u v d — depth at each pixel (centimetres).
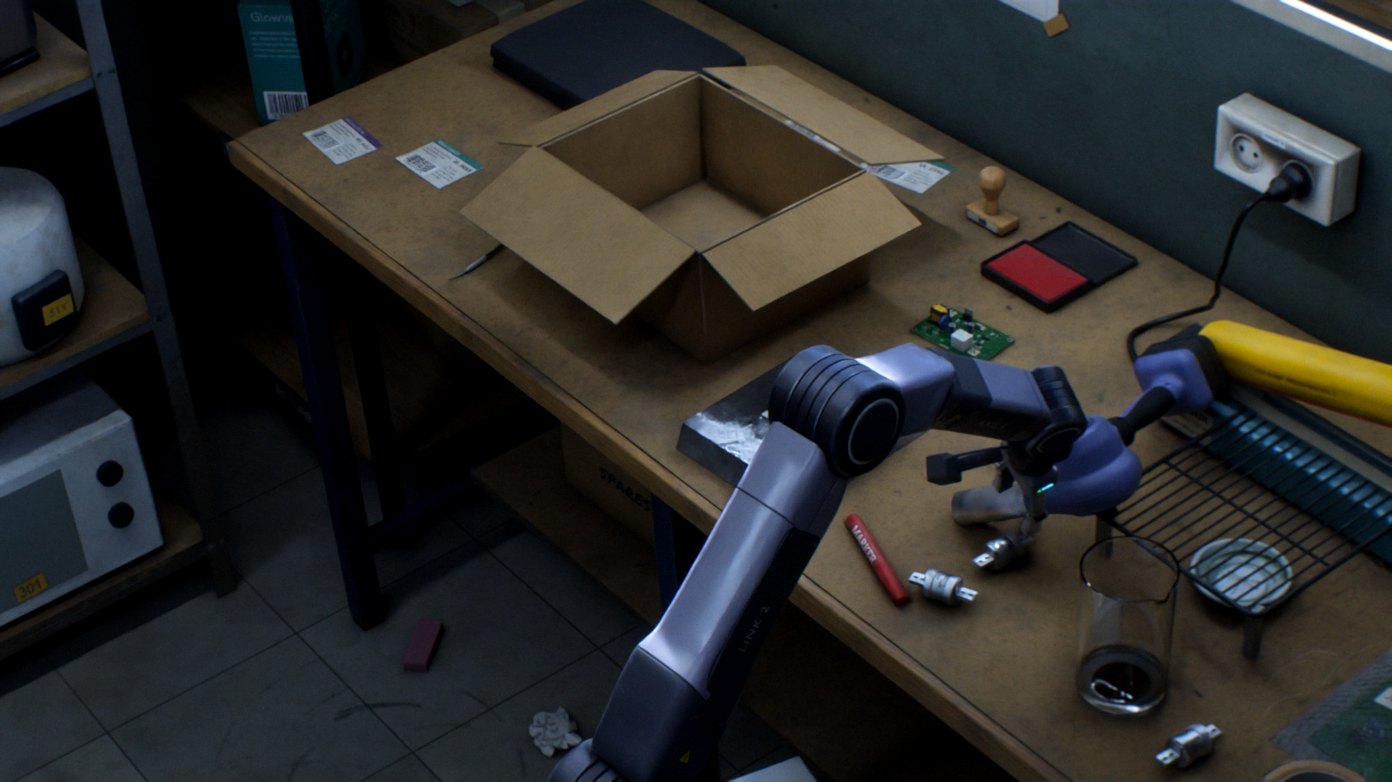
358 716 349.2
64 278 330.0
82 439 347.9
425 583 370.5
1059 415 197.5
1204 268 264.0
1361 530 218.8
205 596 375.1
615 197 264.9
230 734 349.8
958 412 188.4
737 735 335.7
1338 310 248.1
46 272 329.6
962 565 232.0
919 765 299.3
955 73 288.0
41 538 351.1
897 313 266.1
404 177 303.0
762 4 317.3
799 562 182.4
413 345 393.3
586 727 341.1
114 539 359.1
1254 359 229.5
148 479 381.1
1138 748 209.8
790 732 307.1
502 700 347.8
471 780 335.9
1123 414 229.3
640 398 260.2
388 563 375.5
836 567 234.3
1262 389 232.7
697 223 285.0
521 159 274.4
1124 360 253.9
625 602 331.3
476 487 362.7
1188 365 230.4
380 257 289.2
